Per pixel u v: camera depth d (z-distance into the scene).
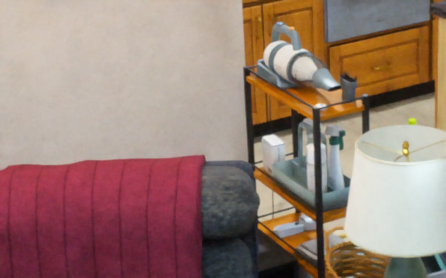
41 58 3.676
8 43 3.612
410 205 2.805
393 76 6.086
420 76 6.154
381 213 2.834
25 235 3.029
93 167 3.081
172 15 3.830
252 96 5.742
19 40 3.624
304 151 5.737
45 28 3.649
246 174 3.153
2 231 3.026
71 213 3.022
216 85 3.989
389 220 2.828
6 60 3.627
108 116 3.845
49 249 3.031
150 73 3.863
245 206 3.039
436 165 2.794
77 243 3.030
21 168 3.152
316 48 5.808
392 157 3.044
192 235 3.005
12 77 3.653
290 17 5.685
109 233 3.017
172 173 3.052
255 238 3.243
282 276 3.880
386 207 2.823
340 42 5.886
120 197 3.021
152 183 3.037
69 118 3.785
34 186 3.053
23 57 3.648
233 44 3.967
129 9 3.755
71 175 3.069
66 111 3.773
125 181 3.043
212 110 4.014
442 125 4.857
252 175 3.216
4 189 3.048
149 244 3.019
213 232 3.026
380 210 2.833
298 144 3.959
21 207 3.032
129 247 3.025
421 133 2.995
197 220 3.009
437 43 4.758
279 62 3.848
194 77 3.941
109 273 3.037
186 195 3.012
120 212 3.013
